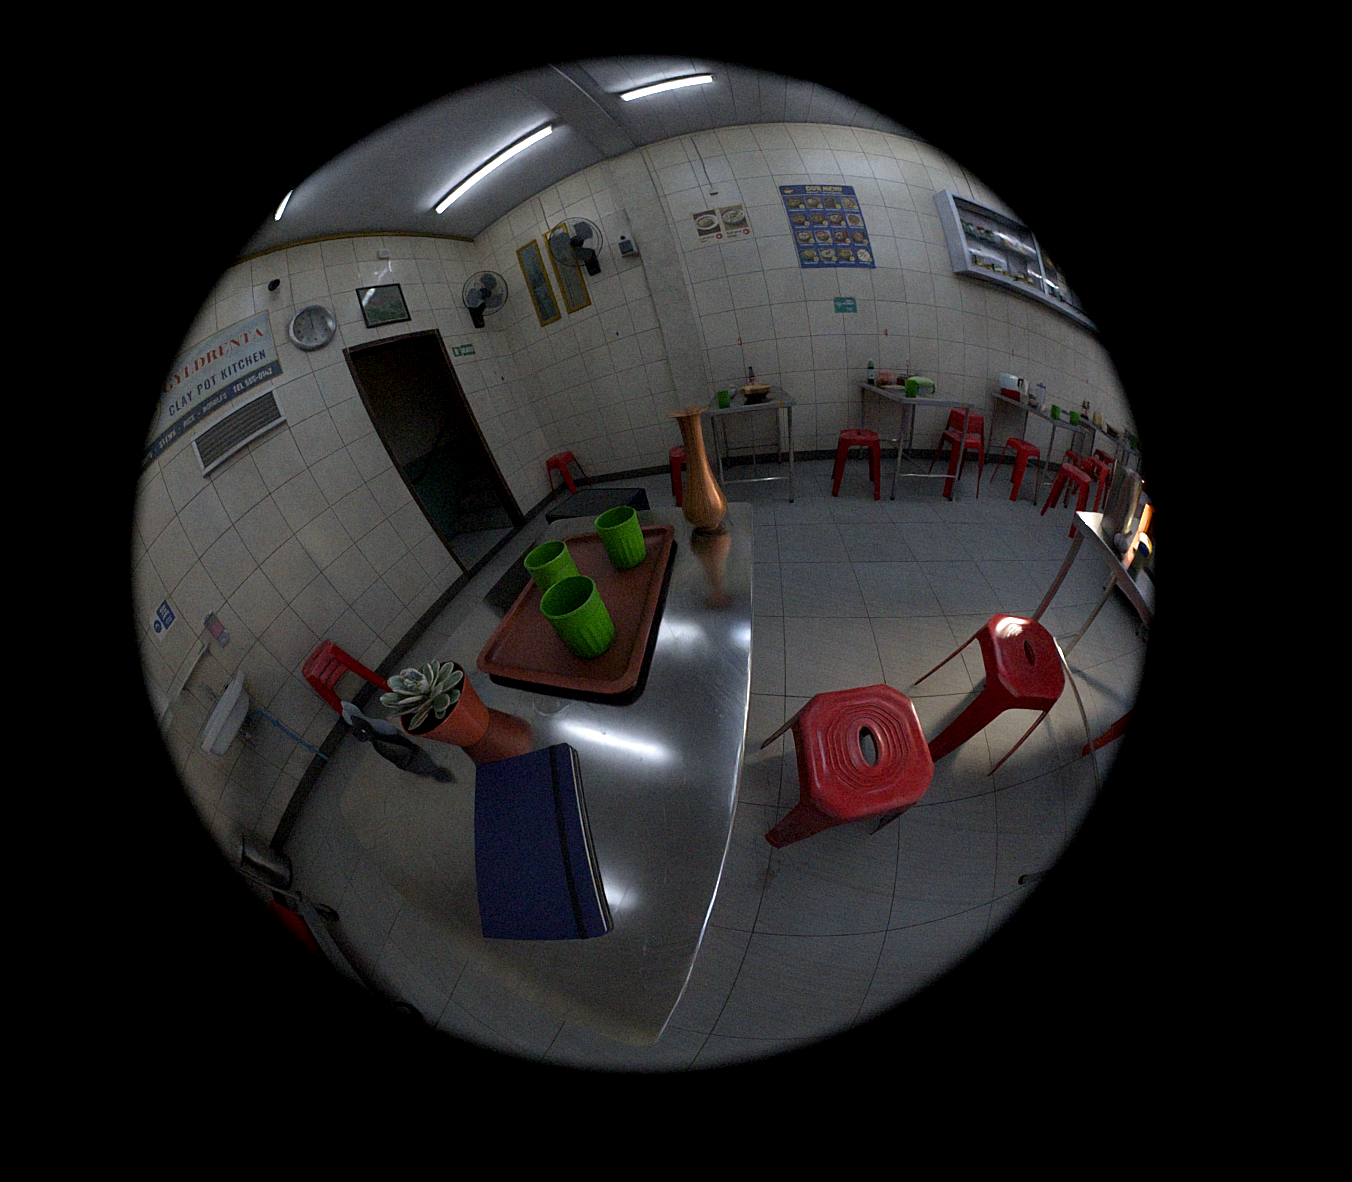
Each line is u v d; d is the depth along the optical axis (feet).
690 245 5.189
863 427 6.791
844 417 6.985
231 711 1.390
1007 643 1.300
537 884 0.579
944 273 2.943
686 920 0.465
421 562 6.300
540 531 9.010
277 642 2.967
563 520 2.836
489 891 0.549
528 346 8.298
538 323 7.677
